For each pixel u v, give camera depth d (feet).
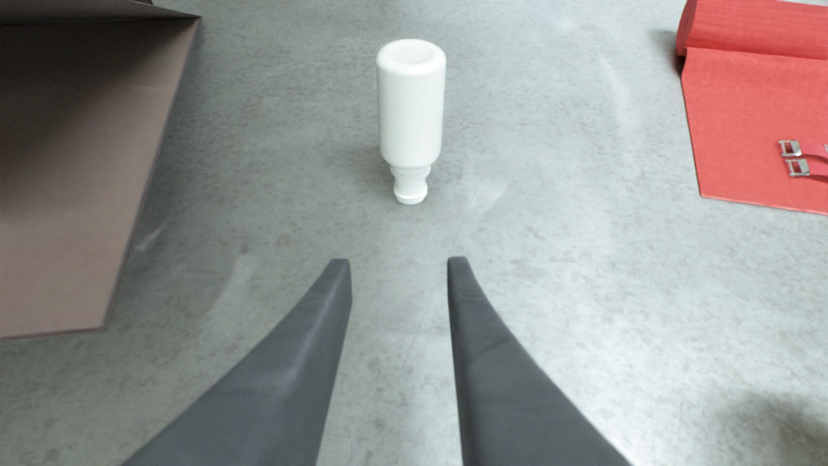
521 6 1.127
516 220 0.675
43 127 0.778
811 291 0.609
